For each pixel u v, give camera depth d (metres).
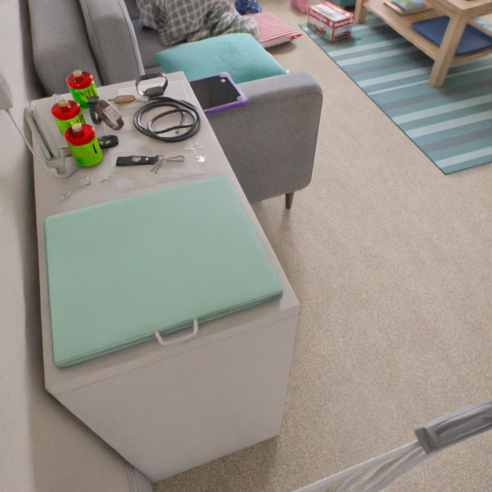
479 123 2.180
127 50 1.229
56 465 0.602
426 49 2.399
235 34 1.705
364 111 2.281
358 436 1.249
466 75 2.475
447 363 1.382
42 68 1.164
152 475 1.119
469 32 2.501
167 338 0.622
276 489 1.168
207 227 0.725
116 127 0.949
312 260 1.658
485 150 2.044
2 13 1.138
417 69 2.530
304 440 1.246
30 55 1.345
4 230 0.665
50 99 1.034
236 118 1.323
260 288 0.645
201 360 0.681
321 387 1.342
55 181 0.845
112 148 0.906
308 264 1.646
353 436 1.249
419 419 1.274
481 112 2.240
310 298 1.548
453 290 1.557
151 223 0.734
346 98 2.363
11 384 0.533
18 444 0.507
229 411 0.929
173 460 1.076
